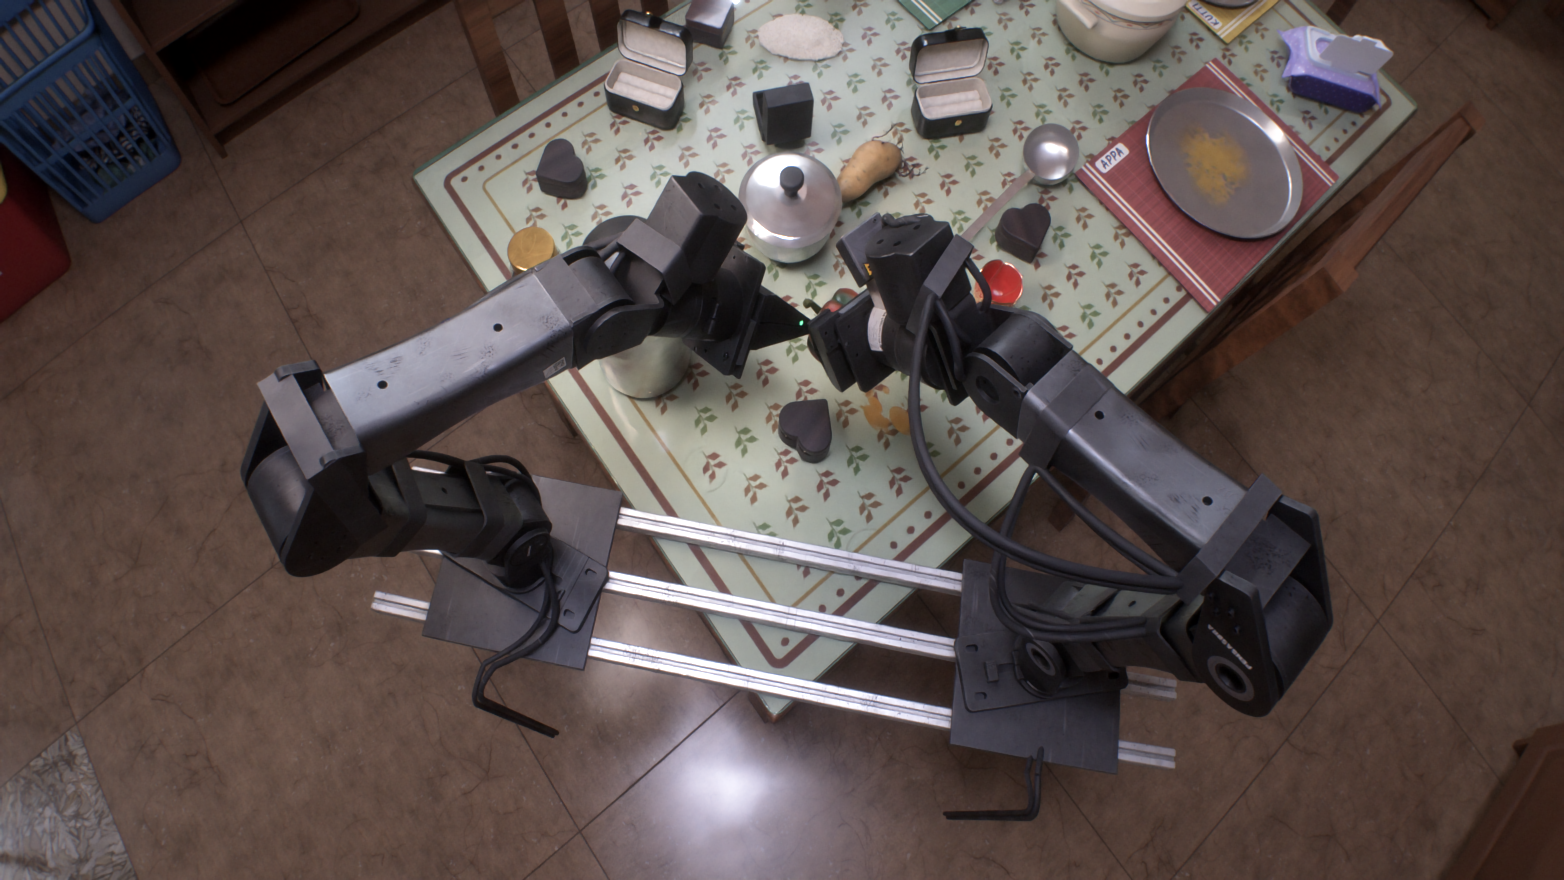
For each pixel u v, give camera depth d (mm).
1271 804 1623
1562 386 1973
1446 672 1718
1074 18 1212
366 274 1968
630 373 987
